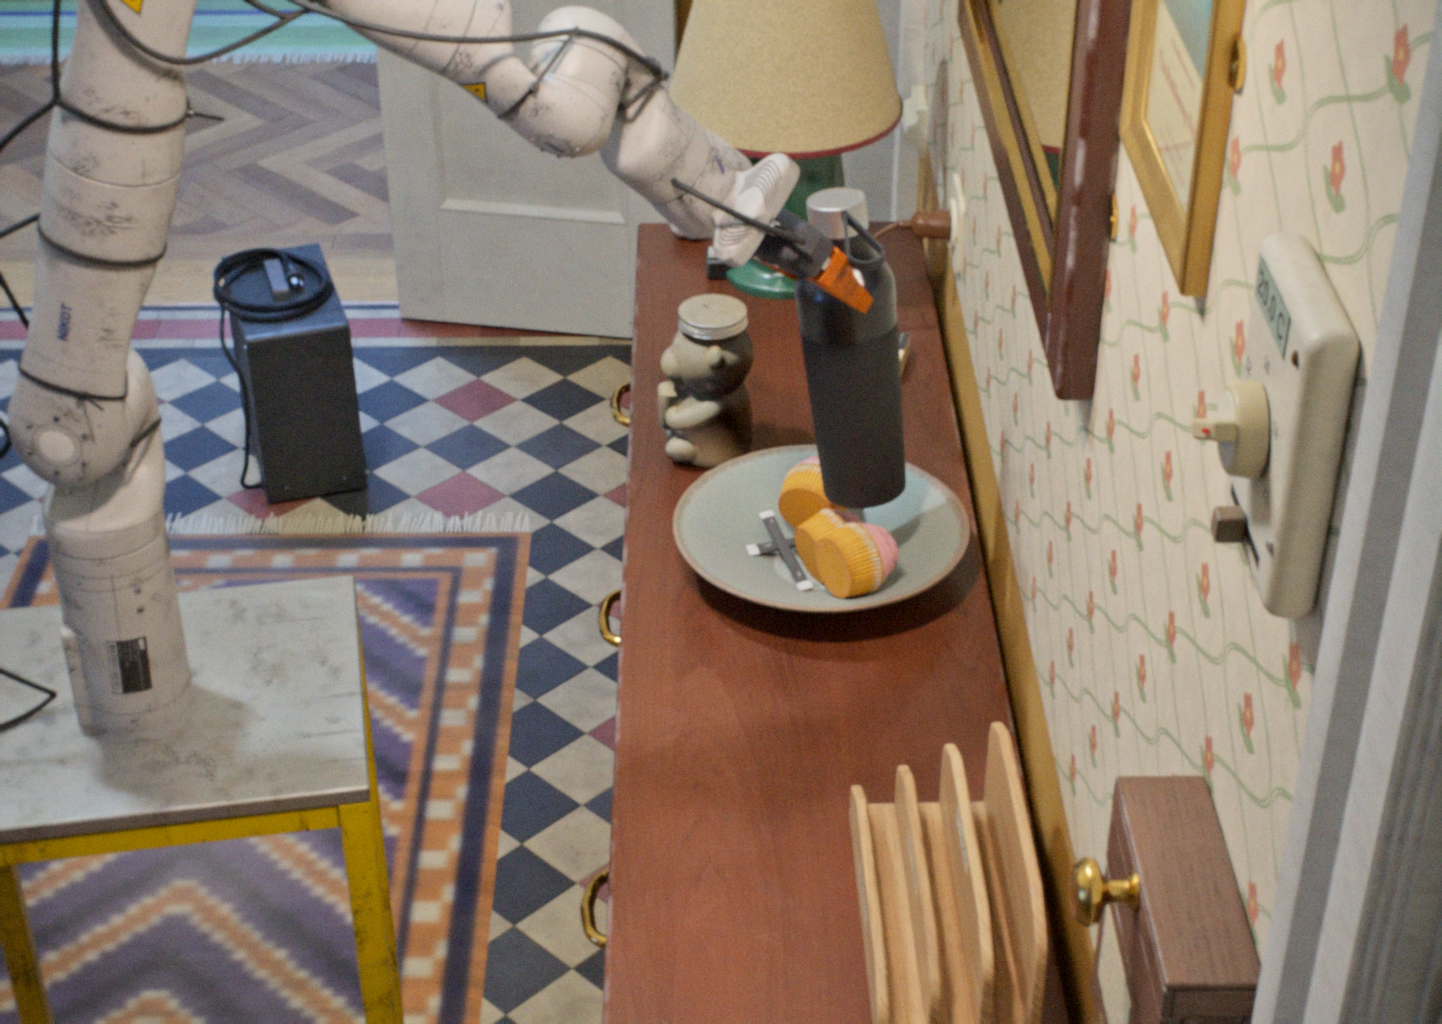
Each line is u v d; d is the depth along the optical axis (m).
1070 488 1.610
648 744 1.810
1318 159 0.957
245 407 3.476
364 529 3.534
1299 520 0.936
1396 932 0.819
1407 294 0.754
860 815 1.656
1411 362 0.764
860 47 2.269
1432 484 0.743
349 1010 2.679
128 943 2.772
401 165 3.914
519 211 3.925
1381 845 0.807
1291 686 1.008
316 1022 2.663
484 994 2.707
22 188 4.556
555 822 2.965
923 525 2.011
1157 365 1.299
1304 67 0.978
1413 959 0.821
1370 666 0.830
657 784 1.769
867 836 1.637
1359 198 0.898
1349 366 0.896
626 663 1.899
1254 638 1.075
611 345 4.019
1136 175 1.280
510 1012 2.684
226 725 1.860
